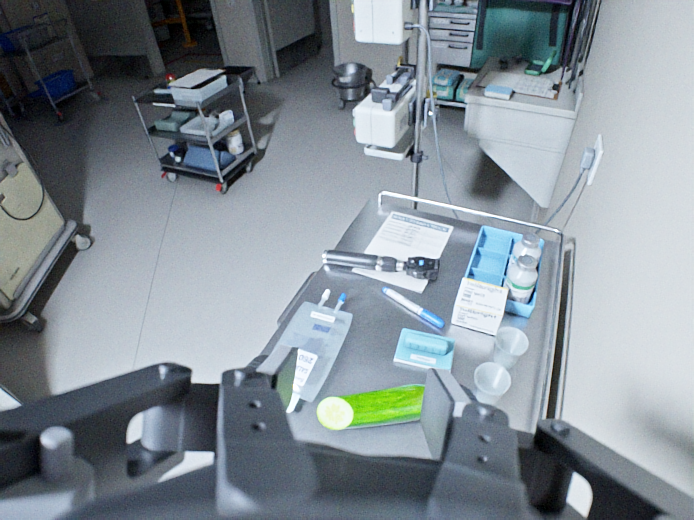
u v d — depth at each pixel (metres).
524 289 0.651
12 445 0.051
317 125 3.407
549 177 1.538
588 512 0.073
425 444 0.532
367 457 0.071
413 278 0.761
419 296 0.729
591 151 0.791
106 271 2.199
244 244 2.294
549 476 0.088
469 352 0.635
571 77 1.341
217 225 2.446
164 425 0.090
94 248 2.364
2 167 1.751
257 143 3.233
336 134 3.254
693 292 0.278
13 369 1.719
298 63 4.662
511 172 1.599
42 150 3.578
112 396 0.075
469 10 2.688
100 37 4.809
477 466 0.060
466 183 2.616
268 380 0.108
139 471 0.081
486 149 1.581
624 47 0.732
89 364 1.732
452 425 0.107
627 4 0.766
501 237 0.817
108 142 3.530
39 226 1.990
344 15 3.482
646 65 0.546
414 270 0.739
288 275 2.087
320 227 2.365
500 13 1.965
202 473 0.057
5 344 1.834
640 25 0.622
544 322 0.667
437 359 0.616
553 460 0.088
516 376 0.597
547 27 1.898
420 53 0.988
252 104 3.886
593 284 0.597
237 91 4.210
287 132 3.345
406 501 0.058
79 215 2.654
